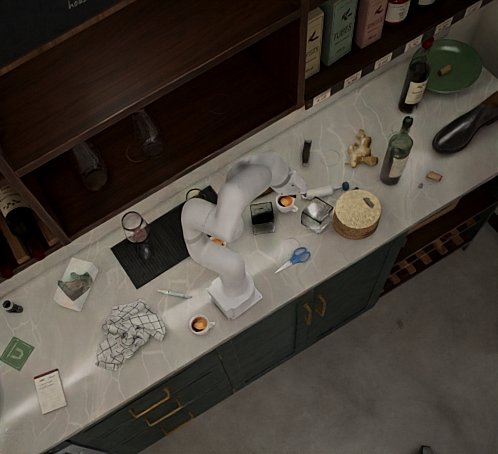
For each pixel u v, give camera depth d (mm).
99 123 1131
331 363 2584
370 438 2441
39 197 1298
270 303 1757
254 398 2578
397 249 1948
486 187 2267
